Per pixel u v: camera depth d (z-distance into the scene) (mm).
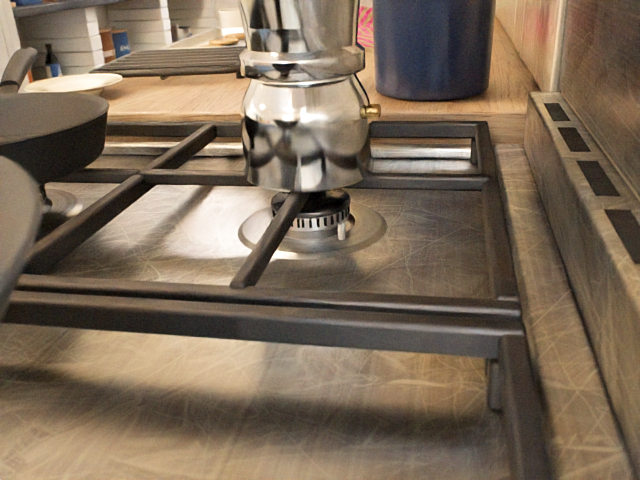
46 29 3545
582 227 321
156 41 4458
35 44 3596
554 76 565
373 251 419
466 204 488
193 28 5368
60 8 3188
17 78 608
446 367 299
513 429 204
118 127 631
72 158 455
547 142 446
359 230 443
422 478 237
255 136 403
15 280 133
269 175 406
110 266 418
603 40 405
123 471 248
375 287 374
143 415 278
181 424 271
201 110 649
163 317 286
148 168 483
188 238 454
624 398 237
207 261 418
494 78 729
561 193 384
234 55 876
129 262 422
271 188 409
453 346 262
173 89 766
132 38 4484
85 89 693
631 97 337
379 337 267
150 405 284
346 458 248
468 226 449
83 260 429
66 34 3534
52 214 502
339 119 391
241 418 273
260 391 289
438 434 258
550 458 232
